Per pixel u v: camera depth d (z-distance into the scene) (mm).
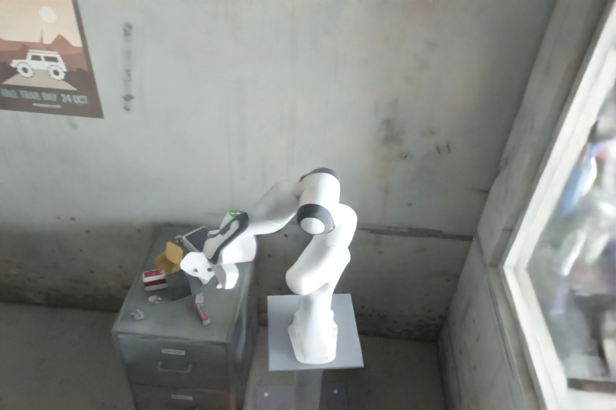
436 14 1726
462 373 2325
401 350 2780
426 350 2790
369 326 2793
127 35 1845
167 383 2107
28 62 1937
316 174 1480
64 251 2580
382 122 1998
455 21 1737
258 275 2596
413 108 1952
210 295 2072
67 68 1942
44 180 2297
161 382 2106
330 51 1832
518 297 1925
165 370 1983
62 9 1800
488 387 1980
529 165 1792
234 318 1989
